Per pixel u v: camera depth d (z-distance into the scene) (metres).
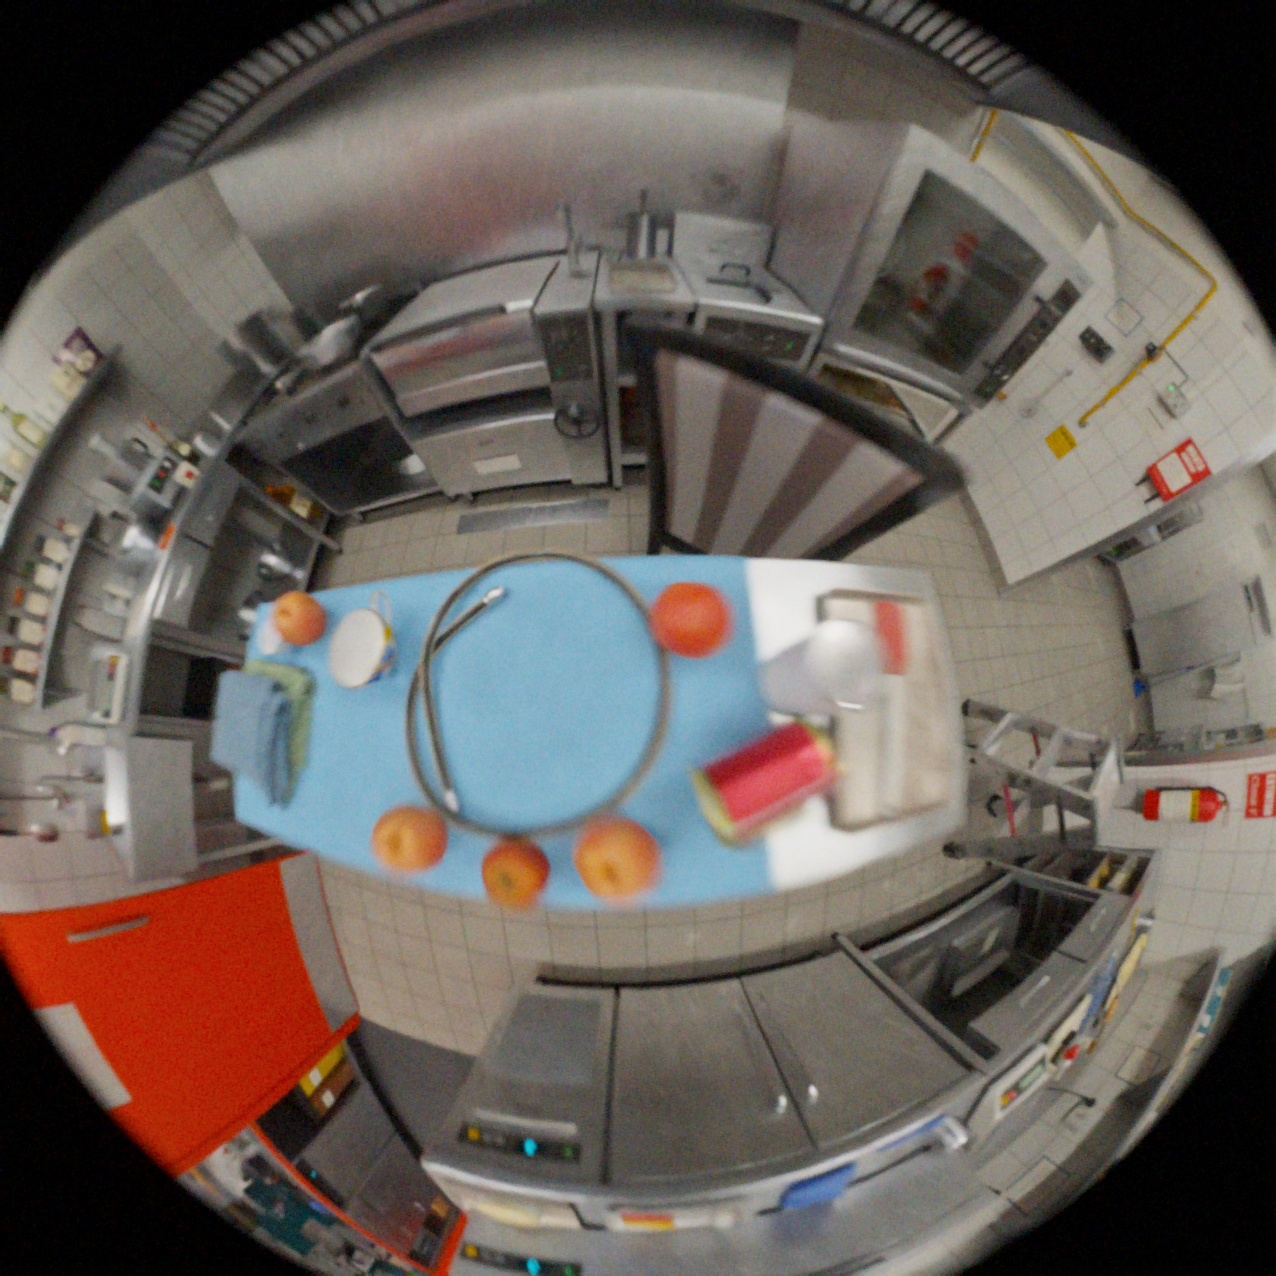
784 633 0.344
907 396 1.872
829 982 0.645
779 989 0.679
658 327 0.286
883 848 0.277
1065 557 0.834
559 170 0.412
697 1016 0.621
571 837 0.287
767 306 0.570
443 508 1.426
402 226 0.460
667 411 0.443
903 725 0.313
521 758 0.307
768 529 0.626
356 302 0.495
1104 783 0.355
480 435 0.972
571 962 0.911
